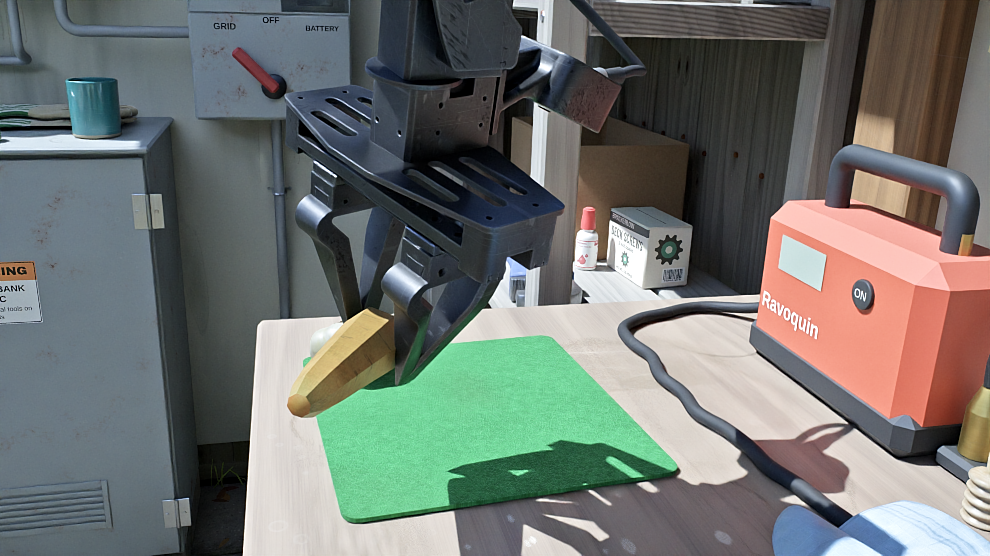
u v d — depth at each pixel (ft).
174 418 5.321
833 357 1.744
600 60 4.385
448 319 1.277
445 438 1.598
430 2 1.061
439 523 1.358
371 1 5.770
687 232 3.296
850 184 1.873
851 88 2.624
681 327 2.212
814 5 2.600
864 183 2.440
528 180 1.163
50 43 5.407
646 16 2.401
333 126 1.351
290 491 1.432
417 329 1.195
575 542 1.322
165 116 5.696
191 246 5.998
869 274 1.624
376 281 1.395
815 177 2.684
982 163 2.160
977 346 1.531
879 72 2.359
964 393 1.559
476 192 6.182
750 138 3.320
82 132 4.746
